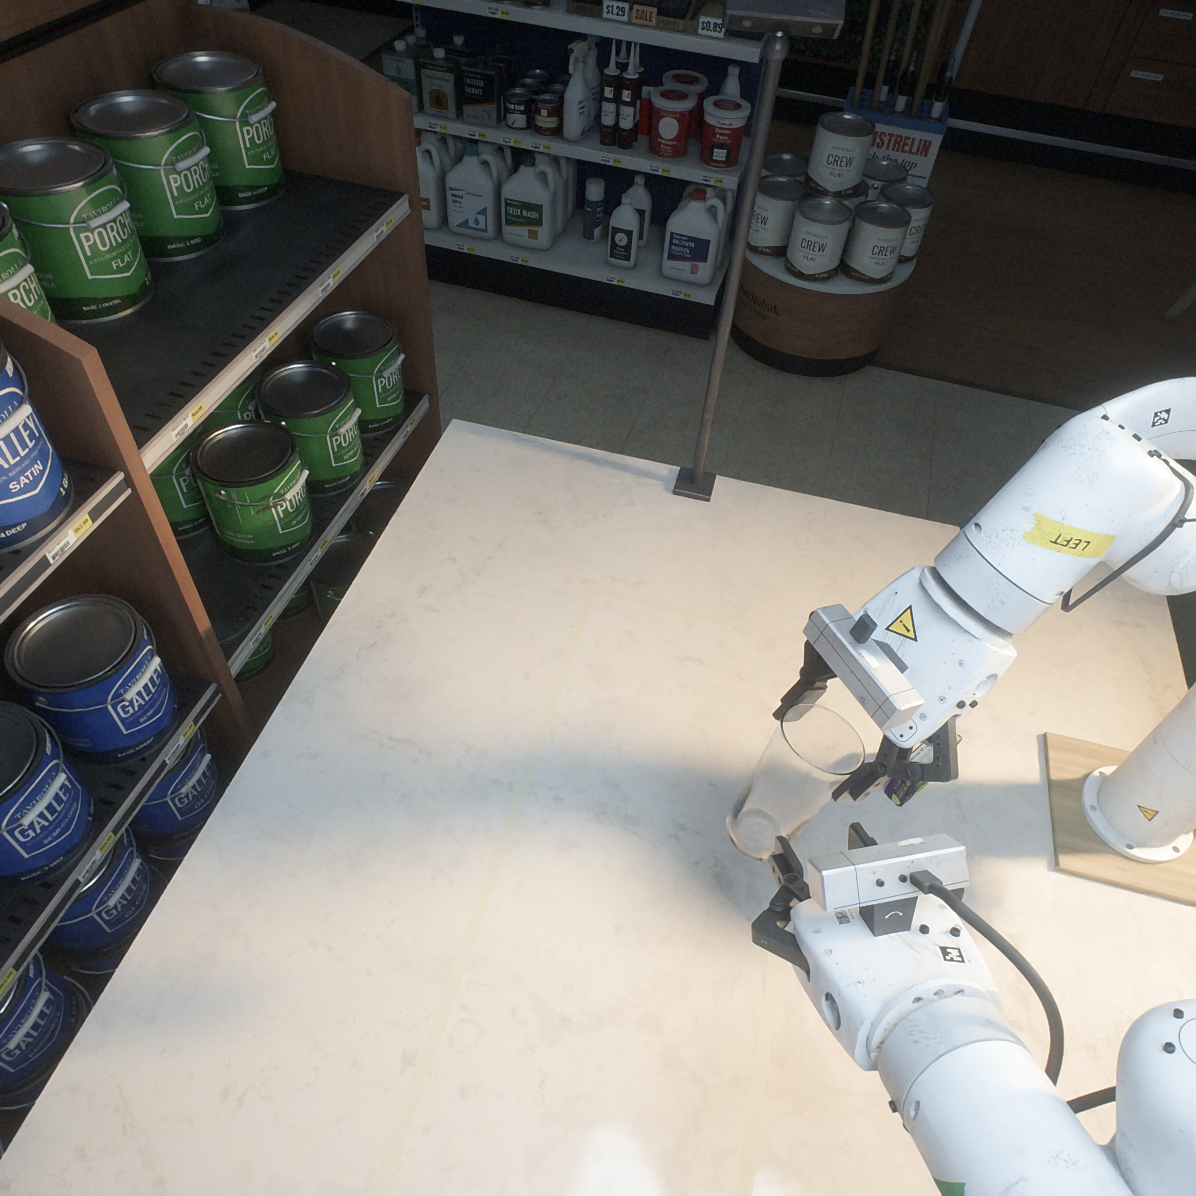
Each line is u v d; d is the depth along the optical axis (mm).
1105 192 4178
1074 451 533
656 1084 851
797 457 2722
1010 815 1070
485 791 1045
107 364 1216
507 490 1392
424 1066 848
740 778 1079
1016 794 1090
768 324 2917
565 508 1374
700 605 1260
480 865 984
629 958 928
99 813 1247
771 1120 838
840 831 1041
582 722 1117
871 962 515
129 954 898
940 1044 450
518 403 2808
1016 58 4019
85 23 1309
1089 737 1154
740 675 1183
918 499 2630
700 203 2841
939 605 598
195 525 1599
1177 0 3720
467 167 2964
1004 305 3417
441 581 1258
